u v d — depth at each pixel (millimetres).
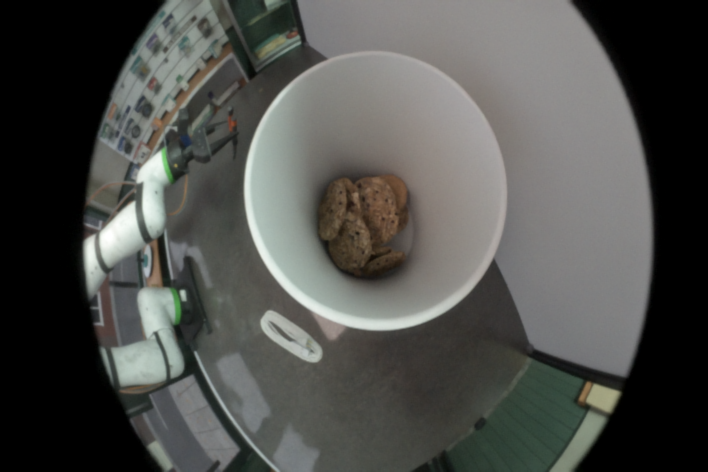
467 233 208
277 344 463
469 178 223
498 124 257
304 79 177
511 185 310
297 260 197
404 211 492
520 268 393
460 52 219
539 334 377
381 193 377
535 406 620
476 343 463
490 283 492
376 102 266
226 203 531
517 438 527
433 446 397
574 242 183
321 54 653
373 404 436
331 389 444
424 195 404
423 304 151
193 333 416
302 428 412
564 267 226
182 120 201
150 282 641
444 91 192
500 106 227
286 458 375
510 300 481
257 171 165
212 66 566
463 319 476
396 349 466
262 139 166
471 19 145
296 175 270
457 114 201
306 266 211
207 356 437
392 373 454
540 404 589
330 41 523
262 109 597
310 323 476
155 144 491
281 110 179
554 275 265
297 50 671
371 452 398
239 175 548
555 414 383
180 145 246
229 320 468
